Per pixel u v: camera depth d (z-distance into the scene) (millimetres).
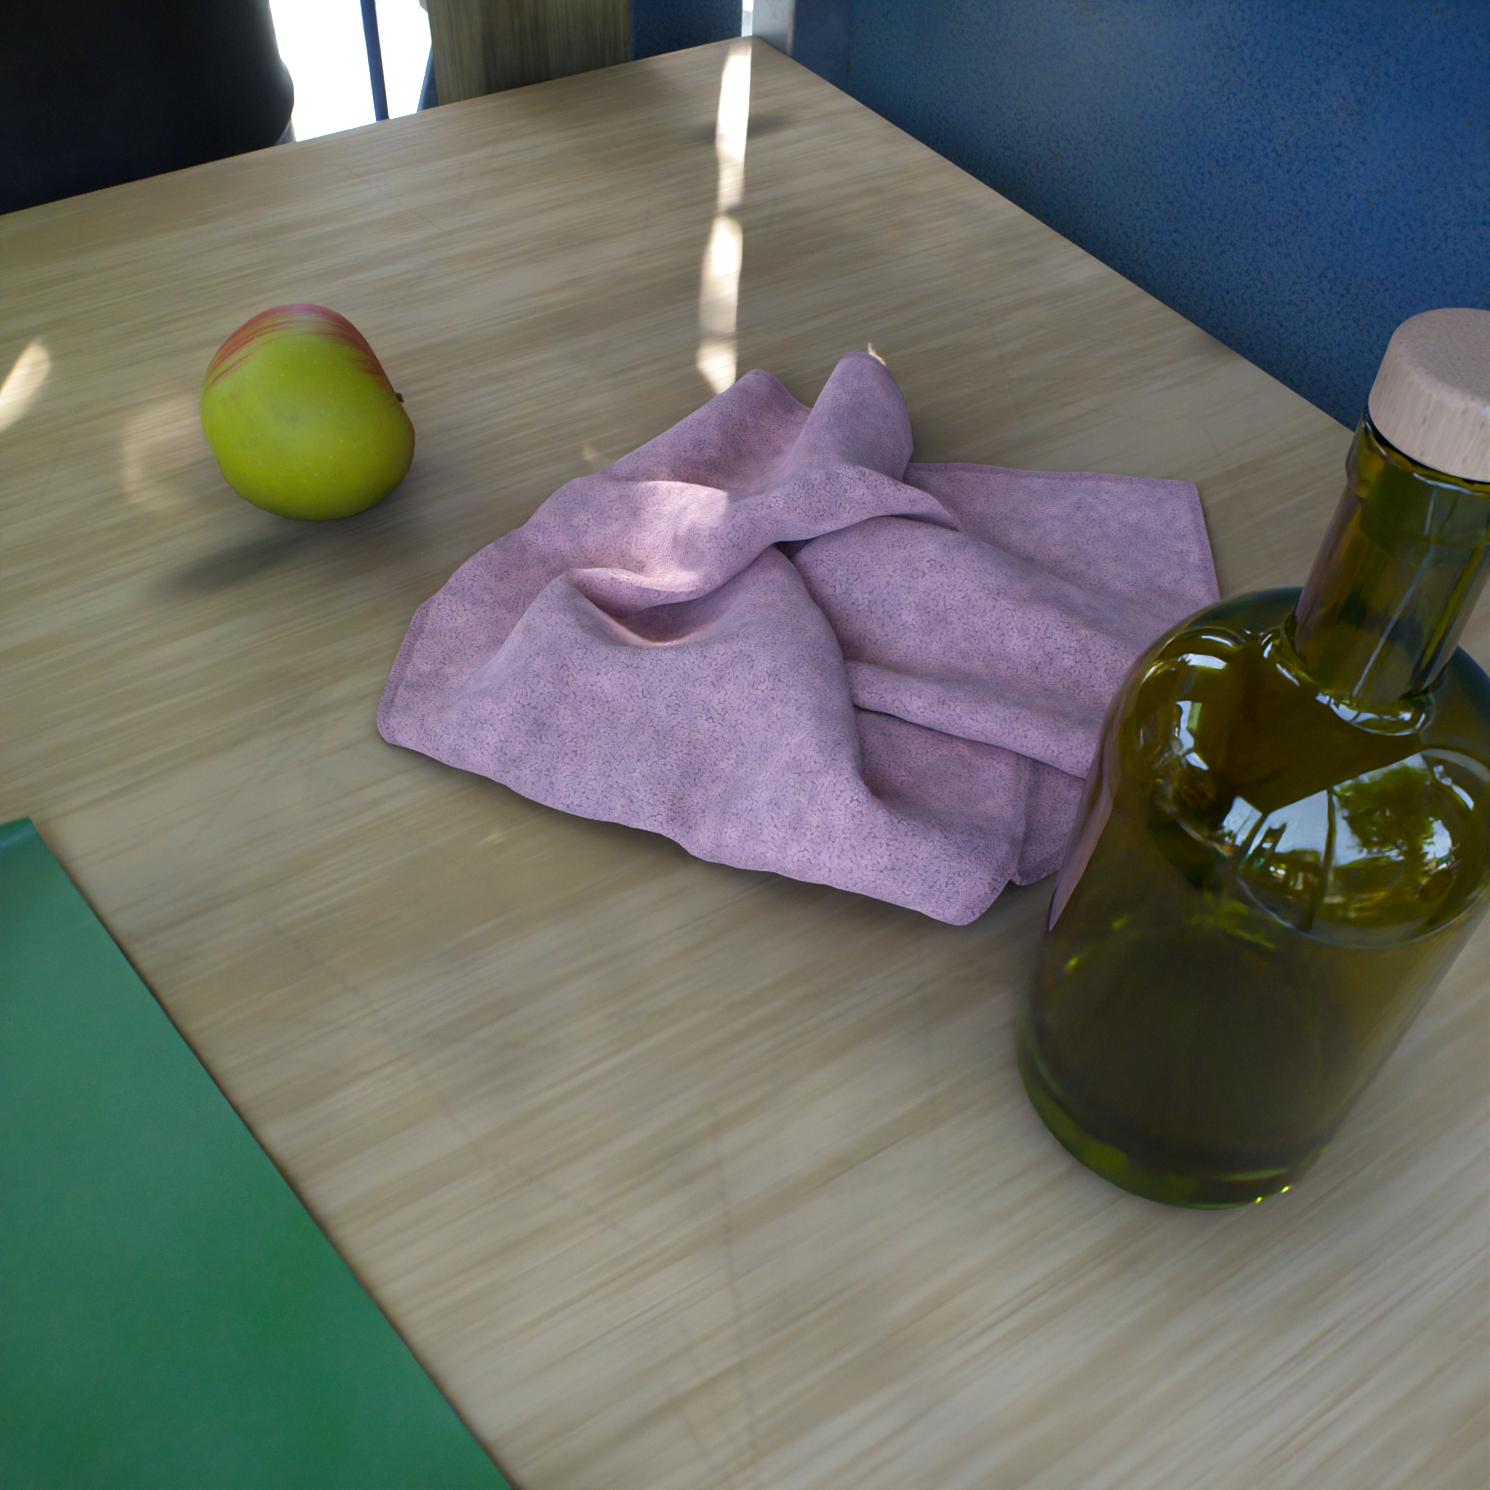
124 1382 304
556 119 716
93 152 705
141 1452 294
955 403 555
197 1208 331
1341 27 696
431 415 544
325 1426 299
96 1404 301
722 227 644
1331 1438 302
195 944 382
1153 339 589
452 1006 371
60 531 496
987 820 397
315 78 1319
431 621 462
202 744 430
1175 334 592
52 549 489
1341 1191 341
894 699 422
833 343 582
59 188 706
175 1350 309
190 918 388
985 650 446
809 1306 321
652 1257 328
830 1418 304
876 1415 305
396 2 1444
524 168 680
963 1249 330
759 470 516
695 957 383
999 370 571
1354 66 698
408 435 478
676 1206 336
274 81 805
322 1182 338
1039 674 440
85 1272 320
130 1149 340
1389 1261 329
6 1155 338
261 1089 354
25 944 379
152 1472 292
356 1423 300
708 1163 344
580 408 549
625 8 767
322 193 661
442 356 571
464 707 422
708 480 507
